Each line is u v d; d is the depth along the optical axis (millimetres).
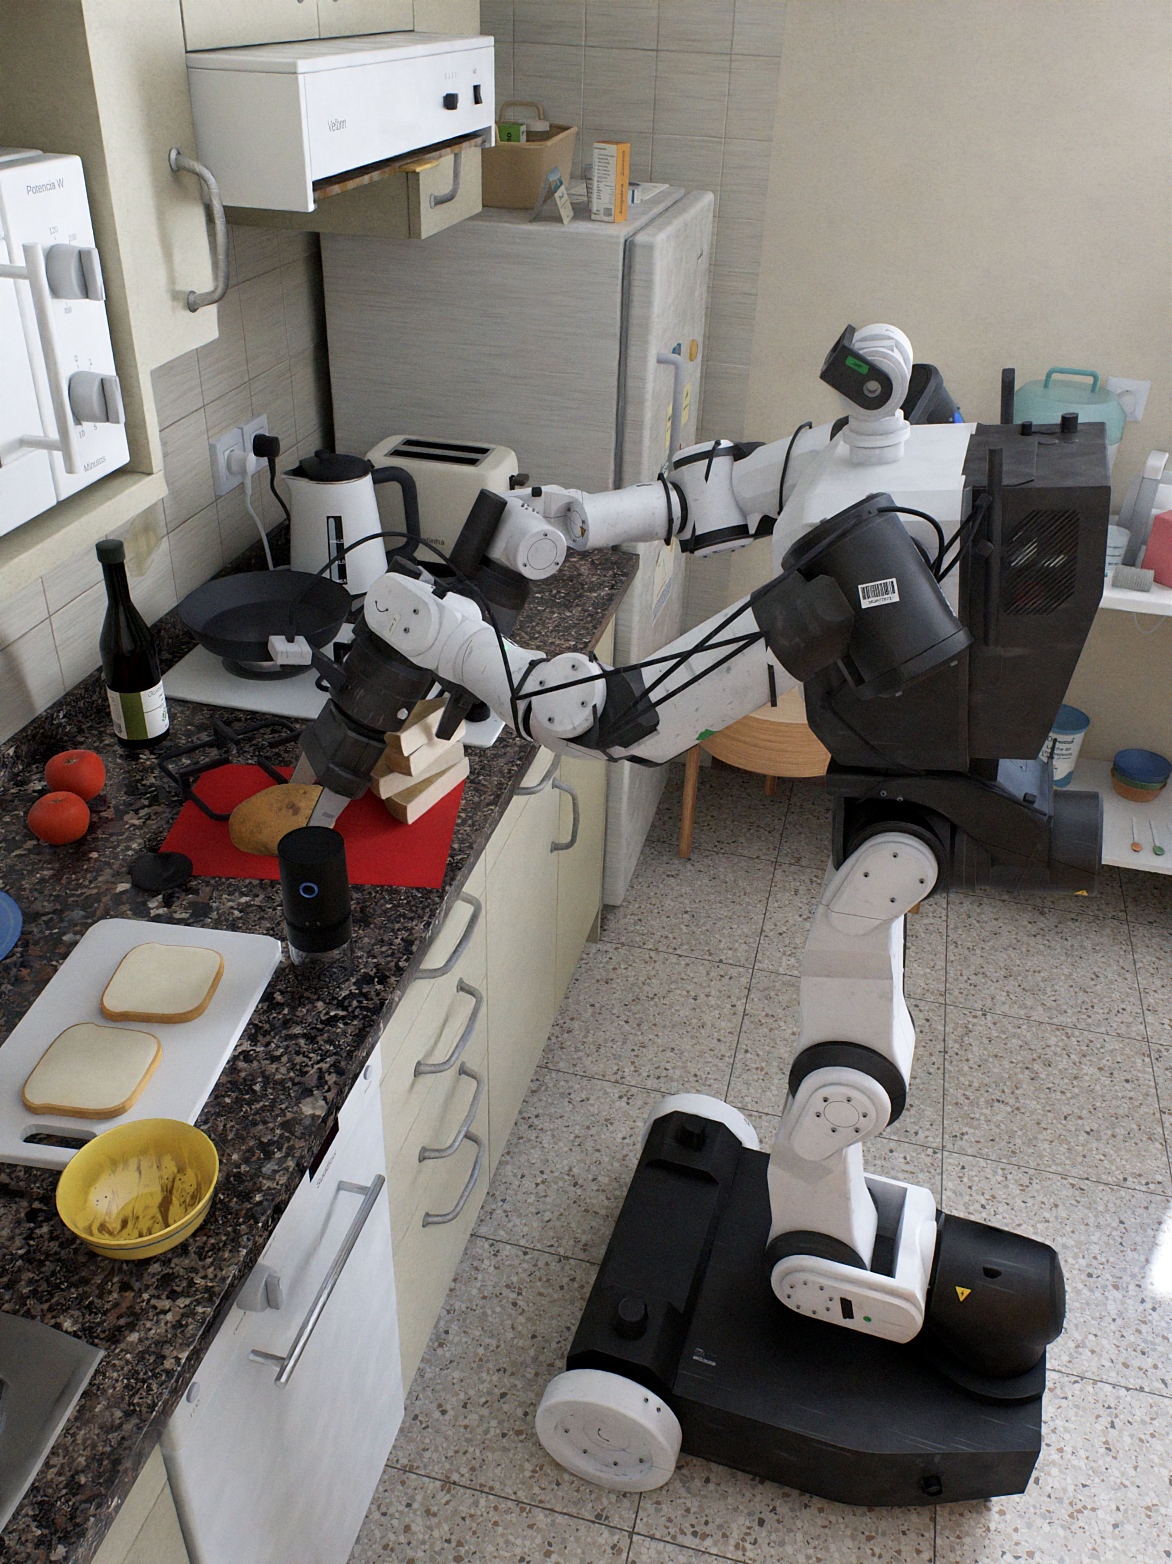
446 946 1622
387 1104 1485
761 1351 1786
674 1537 1735
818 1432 1690
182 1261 1032
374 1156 1438
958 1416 1715
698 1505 1772
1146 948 2830
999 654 1198
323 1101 1181
